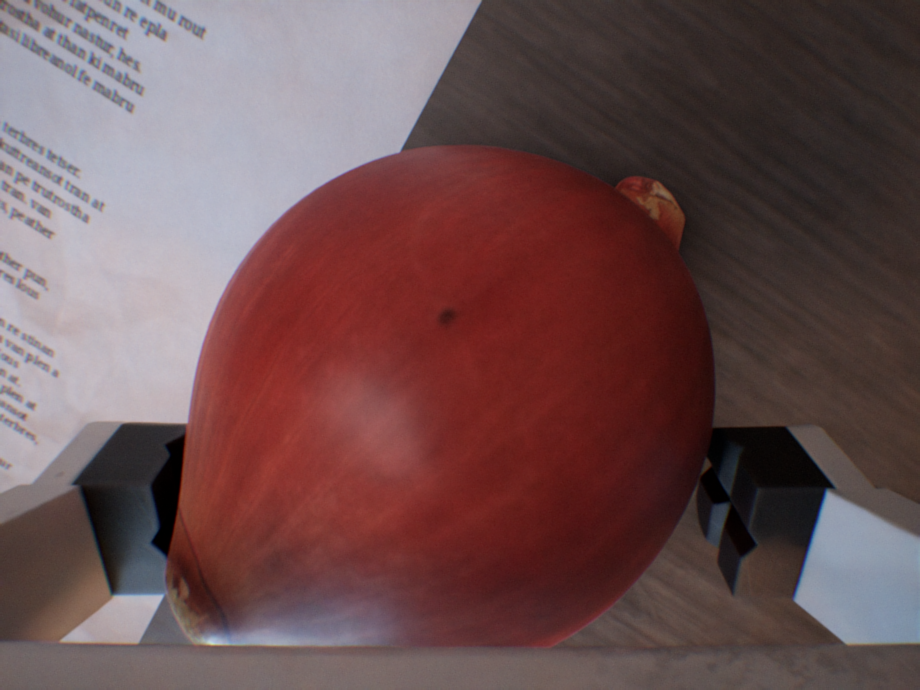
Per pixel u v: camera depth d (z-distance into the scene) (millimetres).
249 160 133
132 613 175
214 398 78
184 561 79
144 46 130
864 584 80
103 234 143
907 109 114
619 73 119
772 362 130
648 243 85
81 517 83
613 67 119
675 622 151
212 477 76
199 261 142
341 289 72
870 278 123
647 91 119
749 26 114
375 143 129
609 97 120
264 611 75
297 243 78
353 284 72
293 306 73
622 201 90
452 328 68
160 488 85
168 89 132
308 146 131
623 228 83
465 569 70
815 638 147
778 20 113
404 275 71
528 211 77
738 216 123
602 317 73
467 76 123
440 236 73
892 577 77
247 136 132
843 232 121
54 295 149
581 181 87
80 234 144
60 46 132
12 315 153
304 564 72
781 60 114
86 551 84
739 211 123
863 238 121
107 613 176
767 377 131
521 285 71
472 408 67
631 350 74
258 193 135
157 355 150
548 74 121
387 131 128
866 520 79
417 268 71
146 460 87
